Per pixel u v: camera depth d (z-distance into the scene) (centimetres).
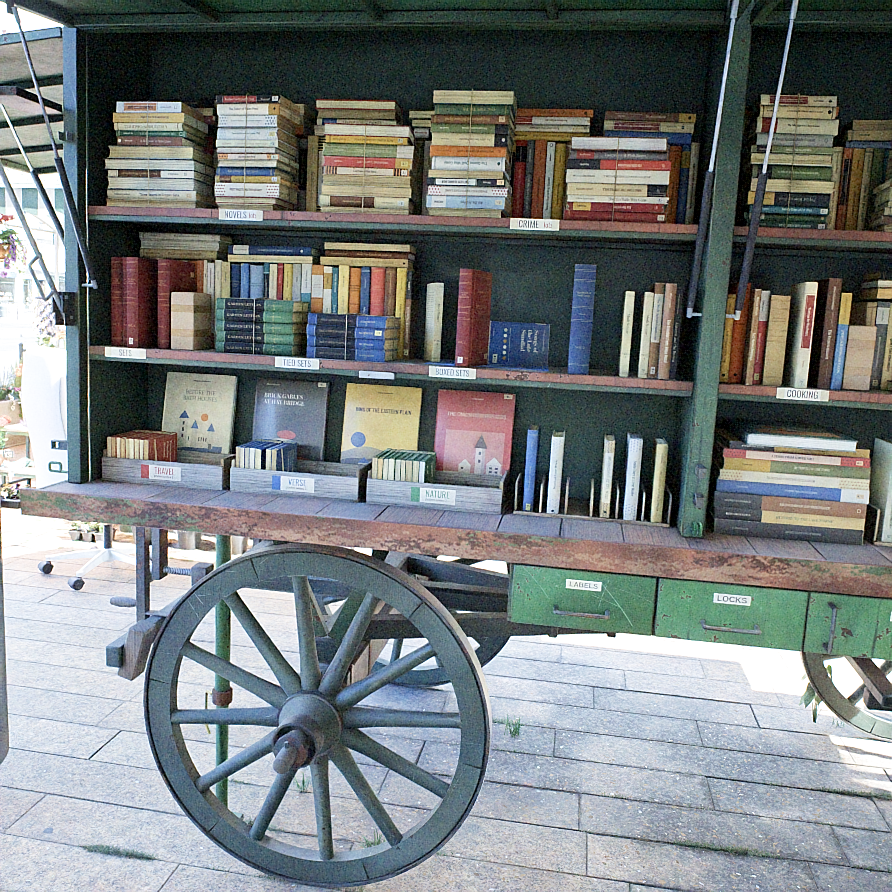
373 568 213.7
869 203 197.4
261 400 236.3
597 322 221.2
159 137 205.5
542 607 185.0
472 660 212.3
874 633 174.3
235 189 205.4
